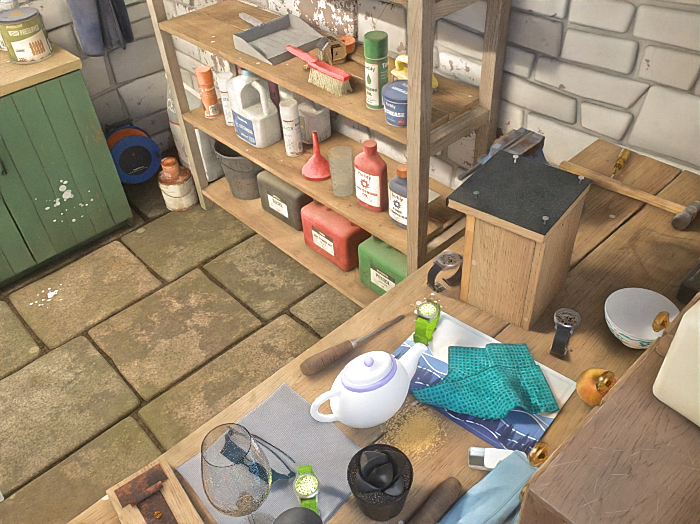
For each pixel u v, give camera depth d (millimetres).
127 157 2957
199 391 2146
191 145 2706
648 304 1087
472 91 1795
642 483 671
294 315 2407
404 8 1887
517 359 1049
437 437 955
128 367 2243
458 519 844
